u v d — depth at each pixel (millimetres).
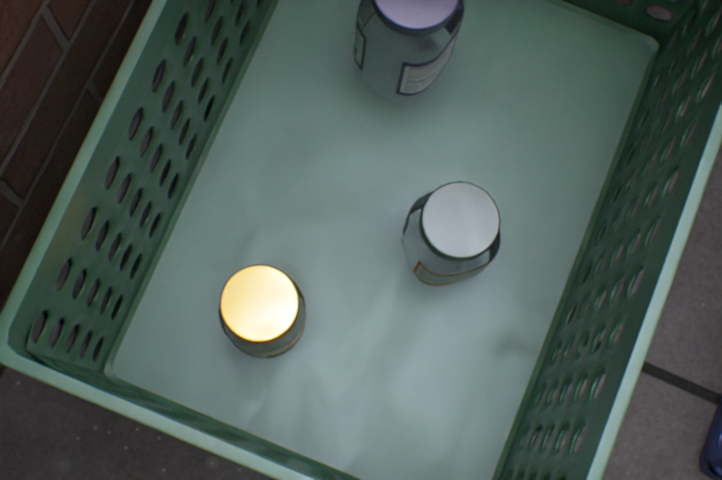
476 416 970
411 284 991
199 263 986
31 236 895
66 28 774
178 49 794
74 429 956
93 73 869
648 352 992
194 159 984
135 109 750
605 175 1020
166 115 834
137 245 906
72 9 770
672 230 715
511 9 1048
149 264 976
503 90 1032
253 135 1012
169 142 875
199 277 984
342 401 968
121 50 910
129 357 967
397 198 1006
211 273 985
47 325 753
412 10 861
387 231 1000
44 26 736
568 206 1012
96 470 950
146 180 853
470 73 1034
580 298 928
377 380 973
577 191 1015
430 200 880
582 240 1006
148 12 720
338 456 958
